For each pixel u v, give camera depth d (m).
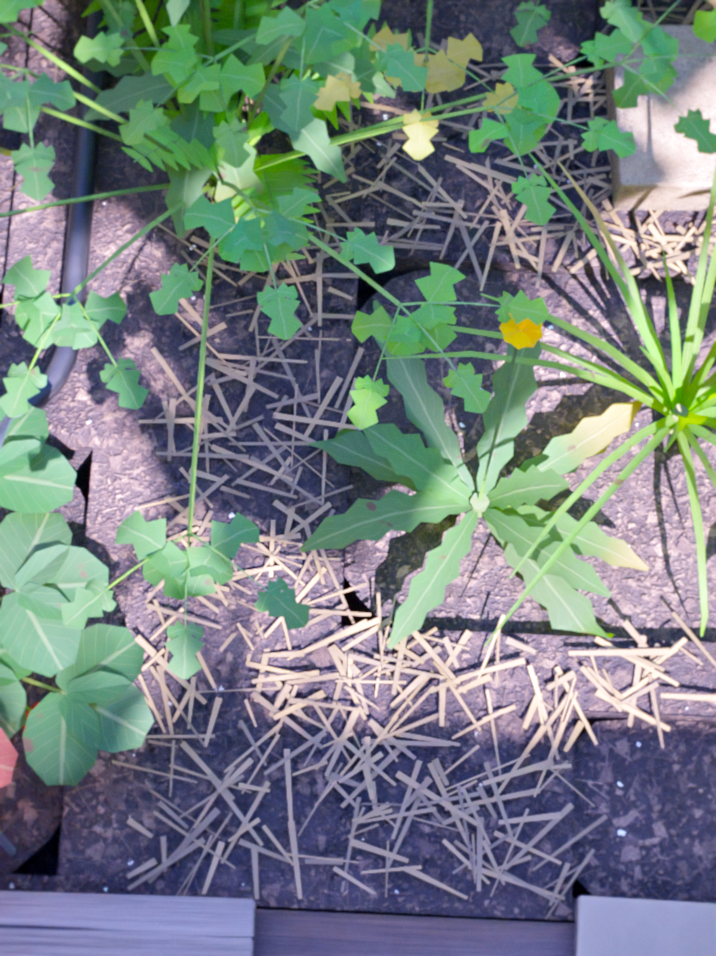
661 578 1.339
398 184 1.398
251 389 1.347
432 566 1.302
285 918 1.246
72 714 1.204
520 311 1.130
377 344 1.383
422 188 1.398
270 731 1.286
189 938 1.222
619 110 1.376
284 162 1.350
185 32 1.229
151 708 1.292
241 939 1.222
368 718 1.294
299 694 1.299
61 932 1.221
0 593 1.327
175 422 1.345
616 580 1.338
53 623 1.189
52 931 1.221
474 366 1.381
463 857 1.265
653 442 1.333
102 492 1.335
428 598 1.296
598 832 1.291
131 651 1.223
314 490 1.338
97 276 1.378
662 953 1.228
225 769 1.285
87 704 1.205
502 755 1.288
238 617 1.306
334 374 1.358
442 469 1.322
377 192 1.398
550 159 1.405
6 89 1.046
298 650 1.305
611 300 1.395
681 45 1.391
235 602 1.309
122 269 1.380
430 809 1.273
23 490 1.210
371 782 1.277
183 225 1.308
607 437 1.345
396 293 1.395
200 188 1.304
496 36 1.453
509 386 1.319
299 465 1.341
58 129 1.407
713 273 1.354
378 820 1.274
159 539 1.073
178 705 1.288
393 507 1.305
